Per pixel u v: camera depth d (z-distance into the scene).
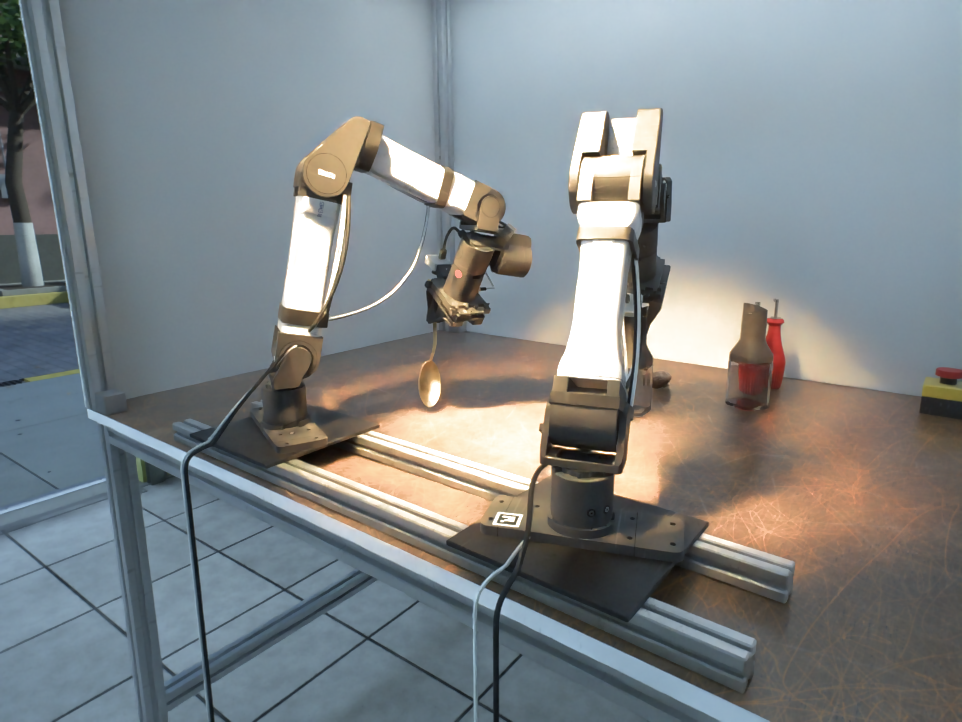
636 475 0.844
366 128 0.847
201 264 1.287
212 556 2.217
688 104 1.376
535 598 0.570
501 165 1.708
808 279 1.289
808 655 0.503
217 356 1.341
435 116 1.769
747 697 0.459
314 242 0.868
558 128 1.581
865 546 0.666
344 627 1.832
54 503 2.638
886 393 1.228
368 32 1.553
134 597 1.216
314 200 0.849
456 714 1.515
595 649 0.522
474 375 1.371
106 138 1.122
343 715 1.515
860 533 0.693
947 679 0.480
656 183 0.680
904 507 0.755
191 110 1.233
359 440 0.909
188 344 1.287
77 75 1.076
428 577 0.639
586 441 0.597
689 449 0.937
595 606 0.510
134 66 1.144
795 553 0.652
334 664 1.684
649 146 0.654
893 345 1.219
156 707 1.293
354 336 1.640
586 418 0.590
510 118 1.664
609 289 0.623
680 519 0.648
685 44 1.358
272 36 1.351
